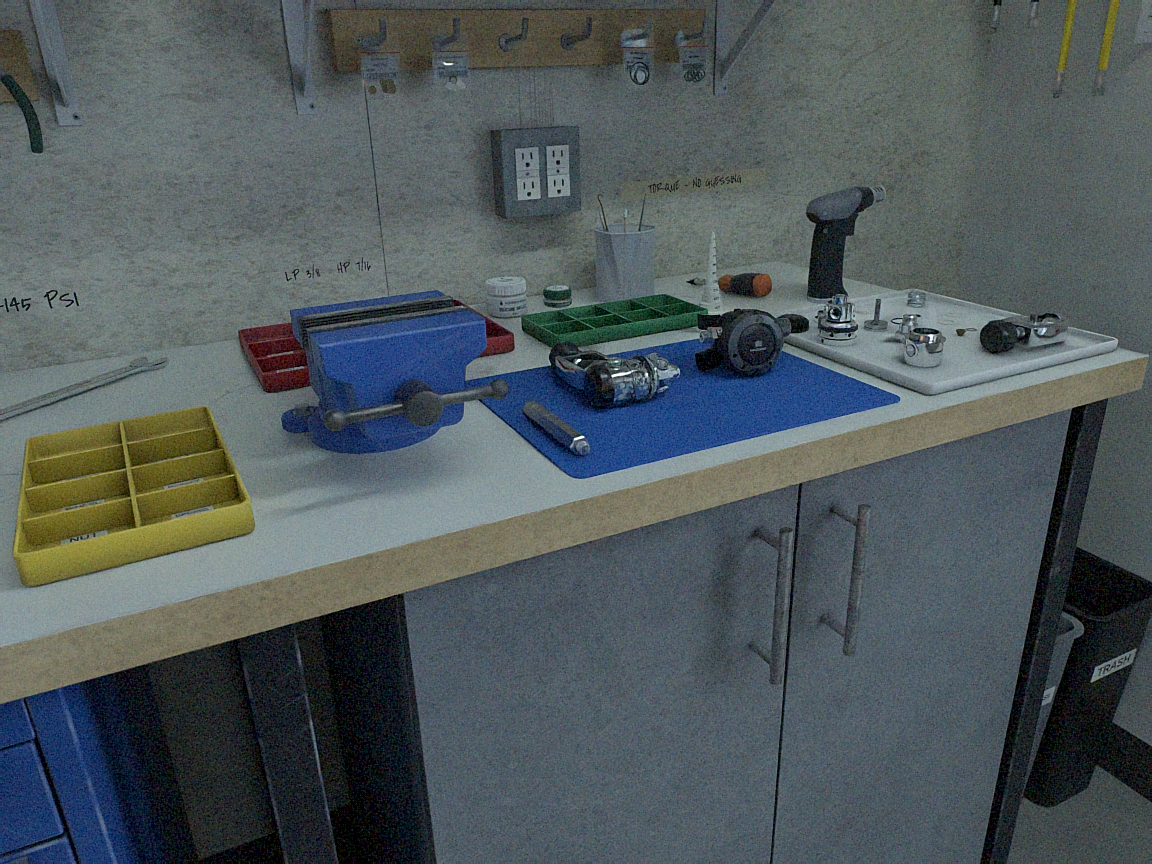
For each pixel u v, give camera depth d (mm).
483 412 853
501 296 1173
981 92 1564
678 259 1394
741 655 869
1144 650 1504
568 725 795
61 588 575
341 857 1483
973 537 978
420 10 1082
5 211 975
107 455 736
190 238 1068
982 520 975
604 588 759
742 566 827
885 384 891
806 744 967
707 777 909
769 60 1348
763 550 833
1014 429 946
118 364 1040
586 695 792
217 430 759
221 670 1277
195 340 1110
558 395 883
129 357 1066
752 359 899
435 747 734
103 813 622
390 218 1169
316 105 1082
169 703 1257
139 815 795
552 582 731
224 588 568
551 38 1166
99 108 983
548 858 841
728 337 891
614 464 722
